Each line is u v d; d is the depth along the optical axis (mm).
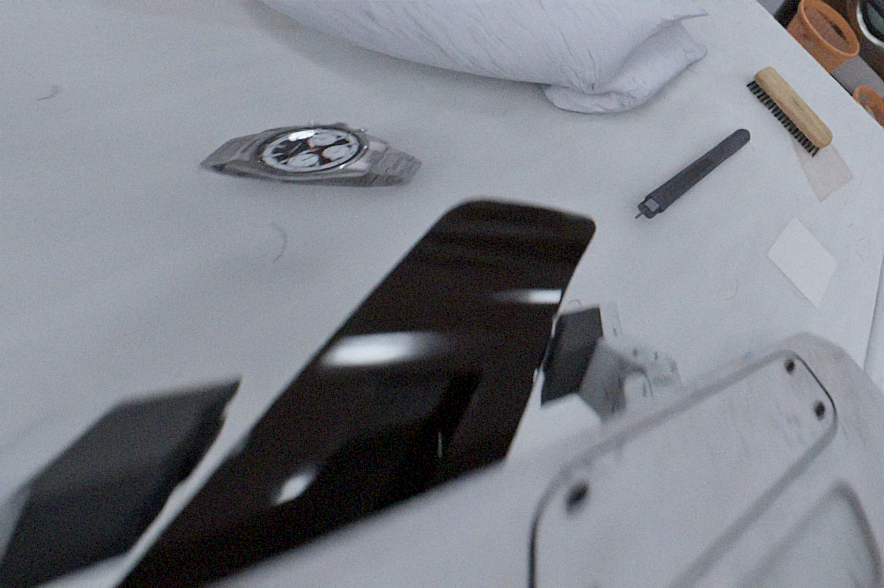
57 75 165
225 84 197
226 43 206
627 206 310
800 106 533
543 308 87
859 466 71
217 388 53
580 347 83
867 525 62
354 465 65
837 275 439
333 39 238
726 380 79
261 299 169
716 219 364
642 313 273
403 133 236
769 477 63
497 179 257
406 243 210
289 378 163
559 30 256
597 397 84
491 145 267
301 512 59
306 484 52
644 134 361
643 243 302
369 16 203
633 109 369
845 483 67
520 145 280
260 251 176
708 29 539
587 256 269
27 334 133
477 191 246
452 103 264
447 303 74
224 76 198
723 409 72
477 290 78
